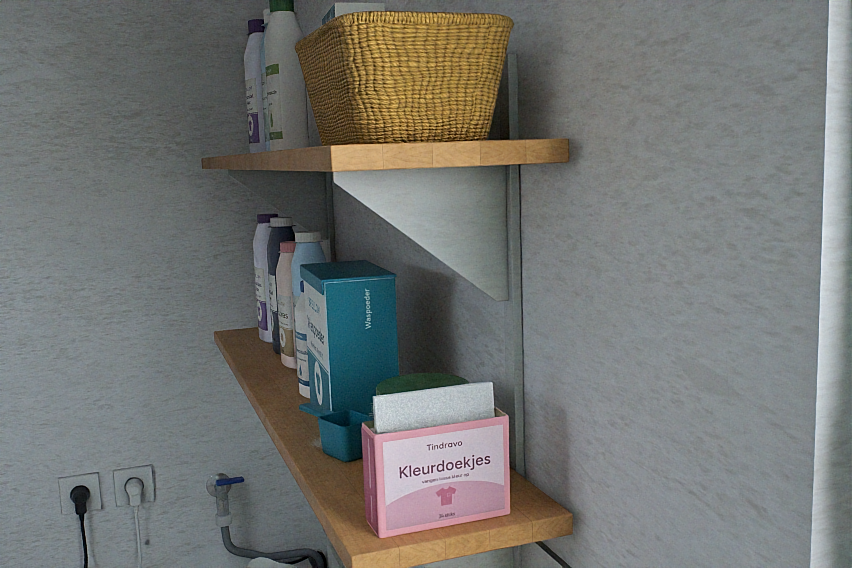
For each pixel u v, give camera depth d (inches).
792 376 22.01
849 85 20.40
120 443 73.05
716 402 24.98
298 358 50.30
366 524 32.53
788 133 21.45
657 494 28.23
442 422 32.26
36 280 69.19
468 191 35.56
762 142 22.34
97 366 71.63
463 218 35.63
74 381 71.16
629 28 27.56
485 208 35.91
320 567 78.15
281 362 59.18
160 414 73.89
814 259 20.98
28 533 71.42
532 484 35.89
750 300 23.27
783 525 22.75
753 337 23.27
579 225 31.60
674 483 27.28
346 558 30.67
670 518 27.64
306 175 66.40
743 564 24.42
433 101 30.59
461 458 31.90
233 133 73.00
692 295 25.64
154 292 72.44
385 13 29.08
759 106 22.33
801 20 20.73
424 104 30.51
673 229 26.25
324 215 67.28
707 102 24.27
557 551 35.46
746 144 22.91
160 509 74.92
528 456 37.35
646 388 28.34
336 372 41.97
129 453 73.41
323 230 67.41
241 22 72.07
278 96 55.52
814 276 21.03
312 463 39.28
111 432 72.69
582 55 30.41
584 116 30.63
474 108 31.24
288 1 55.61
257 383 53.79
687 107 25.13
